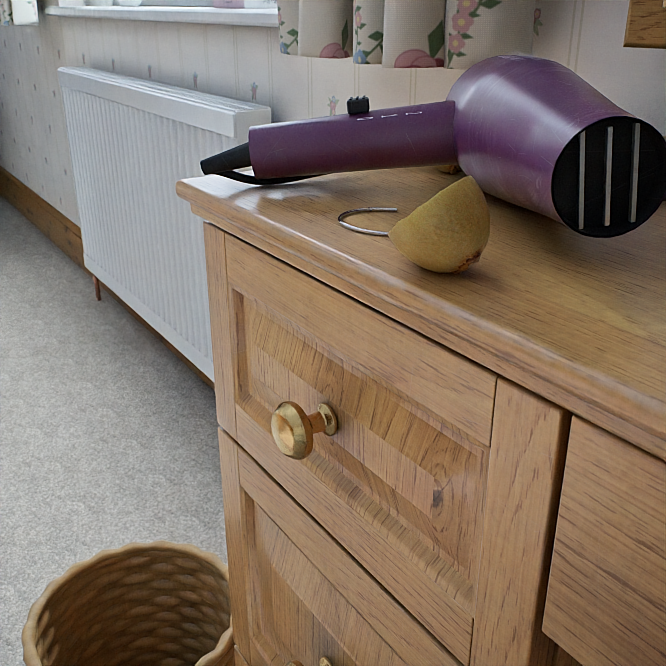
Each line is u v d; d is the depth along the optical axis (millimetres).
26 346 2072
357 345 398
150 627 954
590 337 279
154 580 936
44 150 2813
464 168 455
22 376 1906
